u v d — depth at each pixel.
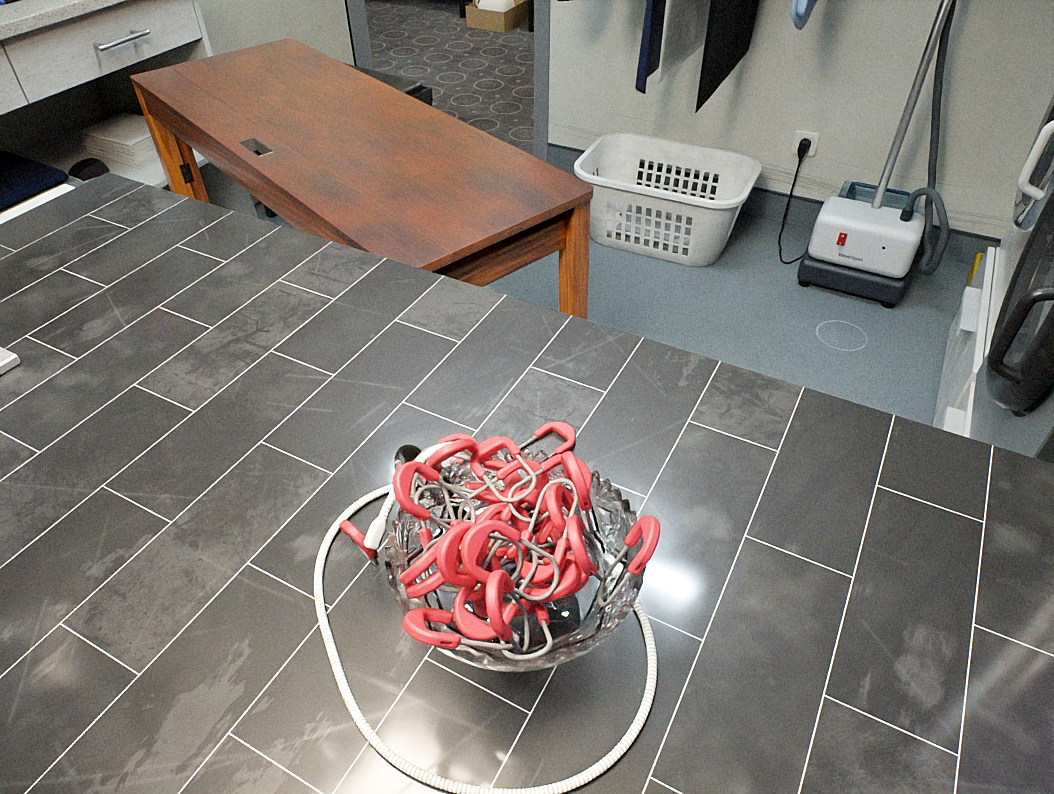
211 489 0.629
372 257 0.896
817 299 2.370
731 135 2.627
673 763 0.462
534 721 0.482
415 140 1.487
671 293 2.401
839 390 2.052
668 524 0.598
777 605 0.543
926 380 2.079
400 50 4.163
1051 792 0.448
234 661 0.514
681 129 2.699
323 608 0.538
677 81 2.602
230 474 0.641
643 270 2.502
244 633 0.530
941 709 0.485
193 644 0.524
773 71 2.436
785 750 0.467
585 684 0.500
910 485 0.626
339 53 3.076
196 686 0.501
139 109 2.370
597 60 2.691
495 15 4.337
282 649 0.521
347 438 0.672
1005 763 0.460
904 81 2.278
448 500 0.485
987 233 2.427
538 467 0.507
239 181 1.509
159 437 0.675
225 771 0.461
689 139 2.708
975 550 0.577
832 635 0.525
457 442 0.497
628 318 2.304
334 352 0.763
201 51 2.091
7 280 0.866
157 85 1.722
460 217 1.258
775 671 0.506
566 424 0.671
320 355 0.760
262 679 0.505
